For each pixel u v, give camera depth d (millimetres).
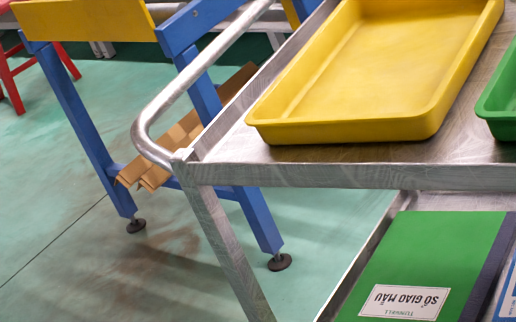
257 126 1065
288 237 2438
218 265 2450
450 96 1005
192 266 2490
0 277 2824
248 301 1173
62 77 2518
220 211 1120
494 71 963
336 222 2414
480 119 972
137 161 2524
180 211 2755
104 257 2696
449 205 1467
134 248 2677
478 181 868
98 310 2477
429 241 1388
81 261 2725
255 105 1104
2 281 2798
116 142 3326
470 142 944
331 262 2280
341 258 2278
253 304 1173
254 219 2262
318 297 2185
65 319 2498
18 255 2899
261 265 2379
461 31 1150
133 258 2633
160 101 1149
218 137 1146
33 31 2382
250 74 2761
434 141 971
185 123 2622
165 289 2446
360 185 952
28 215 3107
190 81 1189
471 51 1056
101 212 2931
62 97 2537
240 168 1031
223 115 1153
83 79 3995
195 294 2378
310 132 1044
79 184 3156
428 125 965
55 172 3311
